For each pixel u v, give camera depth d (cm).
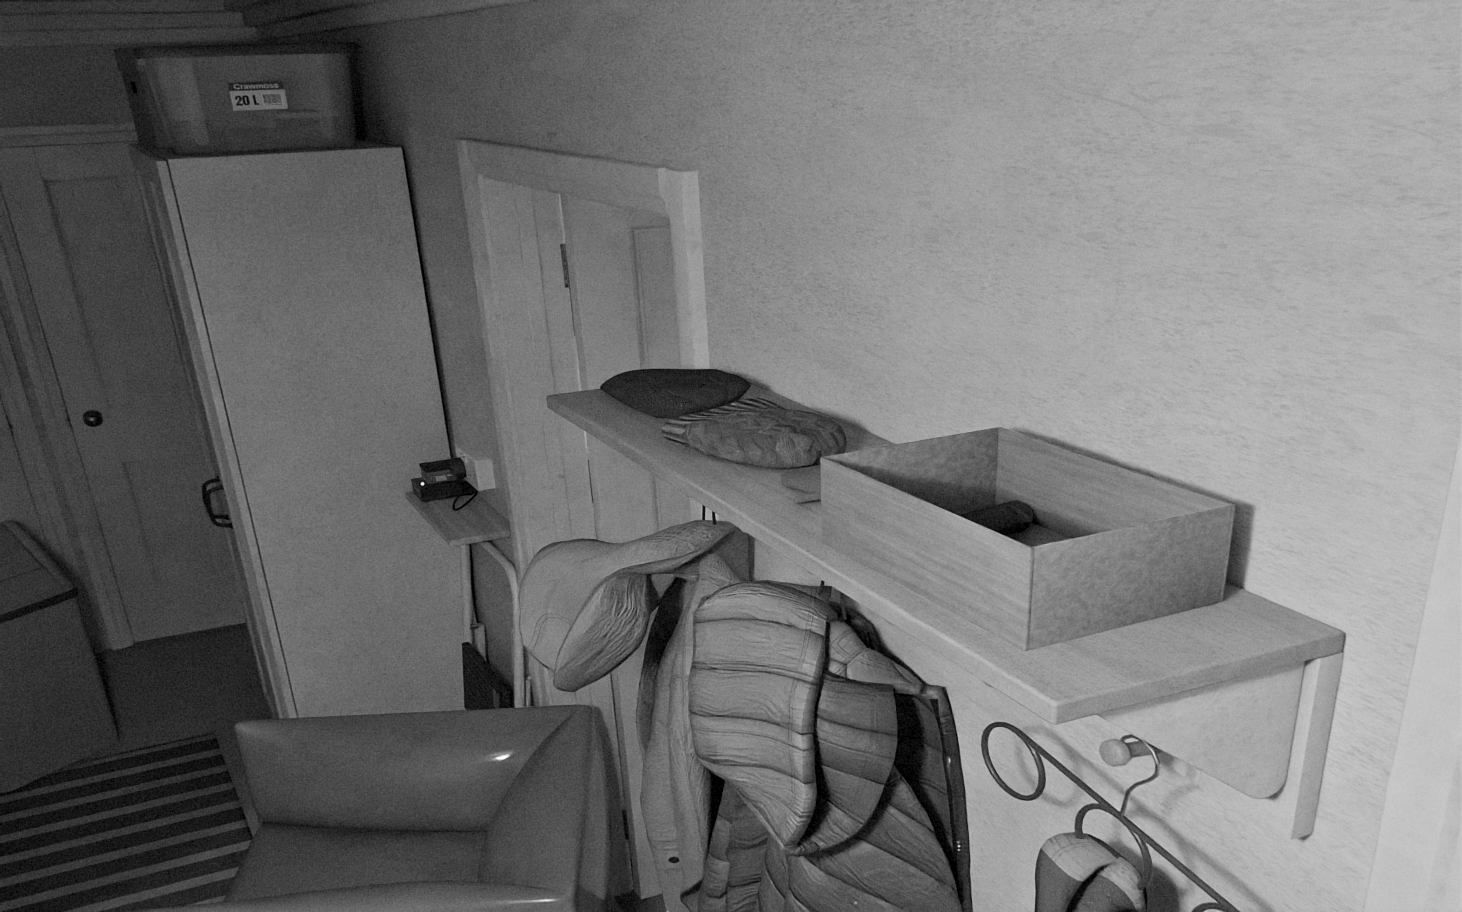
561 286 247.8
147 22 381.8
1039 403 109.9
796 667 129.0
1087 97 96.3
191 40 391.3
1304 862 96.0
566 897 211.9
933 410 124.4
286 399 286.0
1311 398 85.1
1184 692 84.4
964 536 87.9
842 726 127.7
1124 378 100.1
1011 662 84.0
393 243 282.2
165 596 455.0
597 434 141.3
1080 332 103.2
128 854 334.3
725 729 134.1
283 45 264.6
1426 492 79.3
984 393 116.5
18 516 425.6
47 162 390.4
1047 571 83.5
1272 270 85.3
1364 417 81.9
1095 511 100.7
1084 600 86.0
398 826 267.7
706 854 159.7
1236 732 88.1
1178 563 88.5
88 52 383.6
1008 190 106.8
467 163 235.4
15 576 380.3
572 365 254.9
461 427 296.4
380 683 321.8
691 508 181.9
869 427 135.7
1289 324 85.2
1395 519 81.7
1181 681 82.4
